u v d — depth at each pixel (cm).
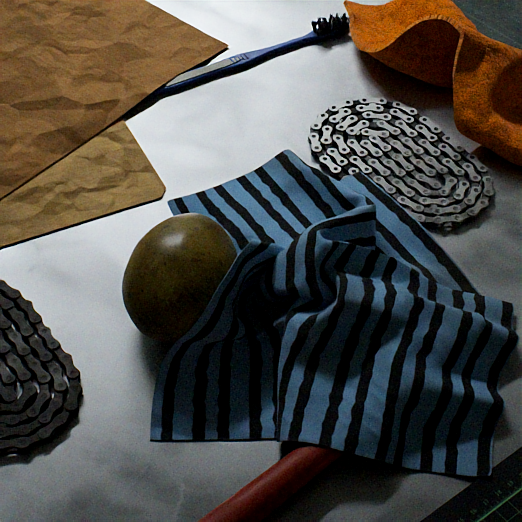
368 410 74.5
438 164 92.2
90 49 100.6
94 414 76.0
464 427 76.1
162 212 88.3
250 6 105.9
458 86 93.5
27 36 101.3
